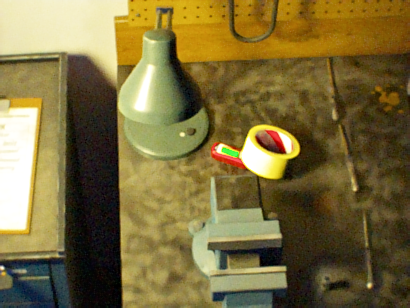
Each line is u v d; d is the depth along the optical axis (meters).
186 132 2.098
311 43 2.221
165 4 2.076
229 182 1.916
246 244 1.800
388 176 2.067
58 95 2.106
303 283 1.918
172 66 1.680
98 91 2.340
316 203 2.026
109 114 2.403
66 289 1.986
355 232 1.986
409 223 2.000
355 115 2.160
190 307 1.886
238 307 1.754
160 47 1.658
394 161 2.089
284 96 2.189
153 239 1.973
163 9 1.940
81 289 2.309
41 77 2.134
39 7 2.132
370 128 2.140
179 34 2.175
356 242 1.973
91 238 2.781
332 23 2.179
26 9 2.133
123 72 2.225
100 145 2.486
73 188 2.220
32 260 1.888
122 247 1.961
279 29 2.182
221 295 1.741
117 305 2.918
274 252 1.936
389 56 2.261
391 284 1.918
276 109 2.167
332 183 2.055
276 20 2.131
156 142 2.088
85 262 2.497
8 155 2.006
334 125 2.143
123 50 2.200
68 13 2.151
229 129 2.134
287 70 2.233
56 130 2.051
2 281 1.895
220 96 2.187
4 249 1.885
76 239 2.234
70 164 2.166
